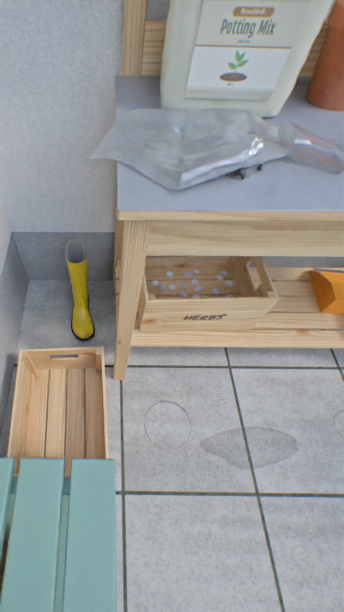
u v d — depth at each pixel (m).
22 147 0.884
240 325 0.992
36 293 1.384
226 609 0.825
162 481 0.987
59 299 1.366
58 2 0.623
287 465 1.010
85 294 1.232
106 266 1.334
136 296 0.678
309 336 1.011
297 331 1.022
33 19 0.646
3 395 1.083
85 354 1.067
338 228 0.511
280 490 0.972
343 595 0.839
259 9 0.451
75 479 0.353
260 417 1.092
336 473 0.997
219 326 0.995
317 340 1.003
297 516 0.935
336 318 1.048
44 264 1.328
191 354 1.222
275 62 0.503
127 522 0.929
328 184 0.478
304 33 0.472
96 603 0.296
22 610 0.294
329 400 1.123
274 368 1.190
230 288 1.102
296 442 1.047
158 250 0.561
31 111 0.801
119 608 0.827
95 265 1.329
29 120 0.820
